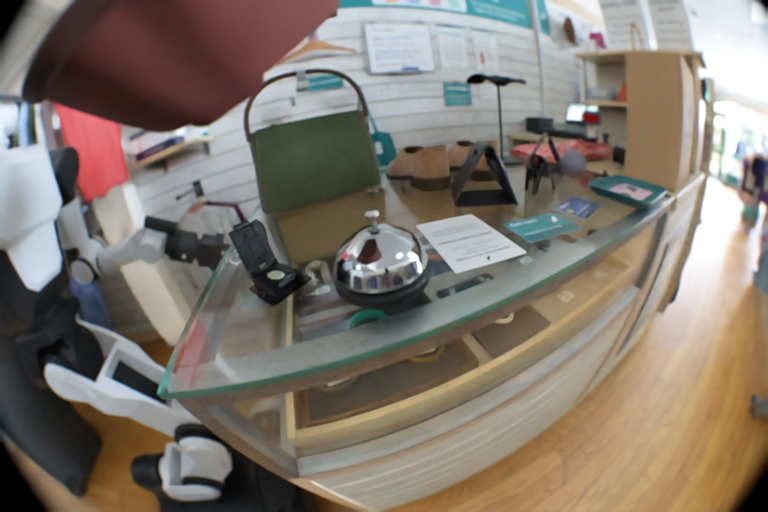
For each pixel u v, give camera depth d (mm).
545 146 663
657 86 264
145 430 670
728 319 595
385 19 1103
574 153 401
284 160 416
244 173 1214
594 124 724
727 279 828
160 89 57
